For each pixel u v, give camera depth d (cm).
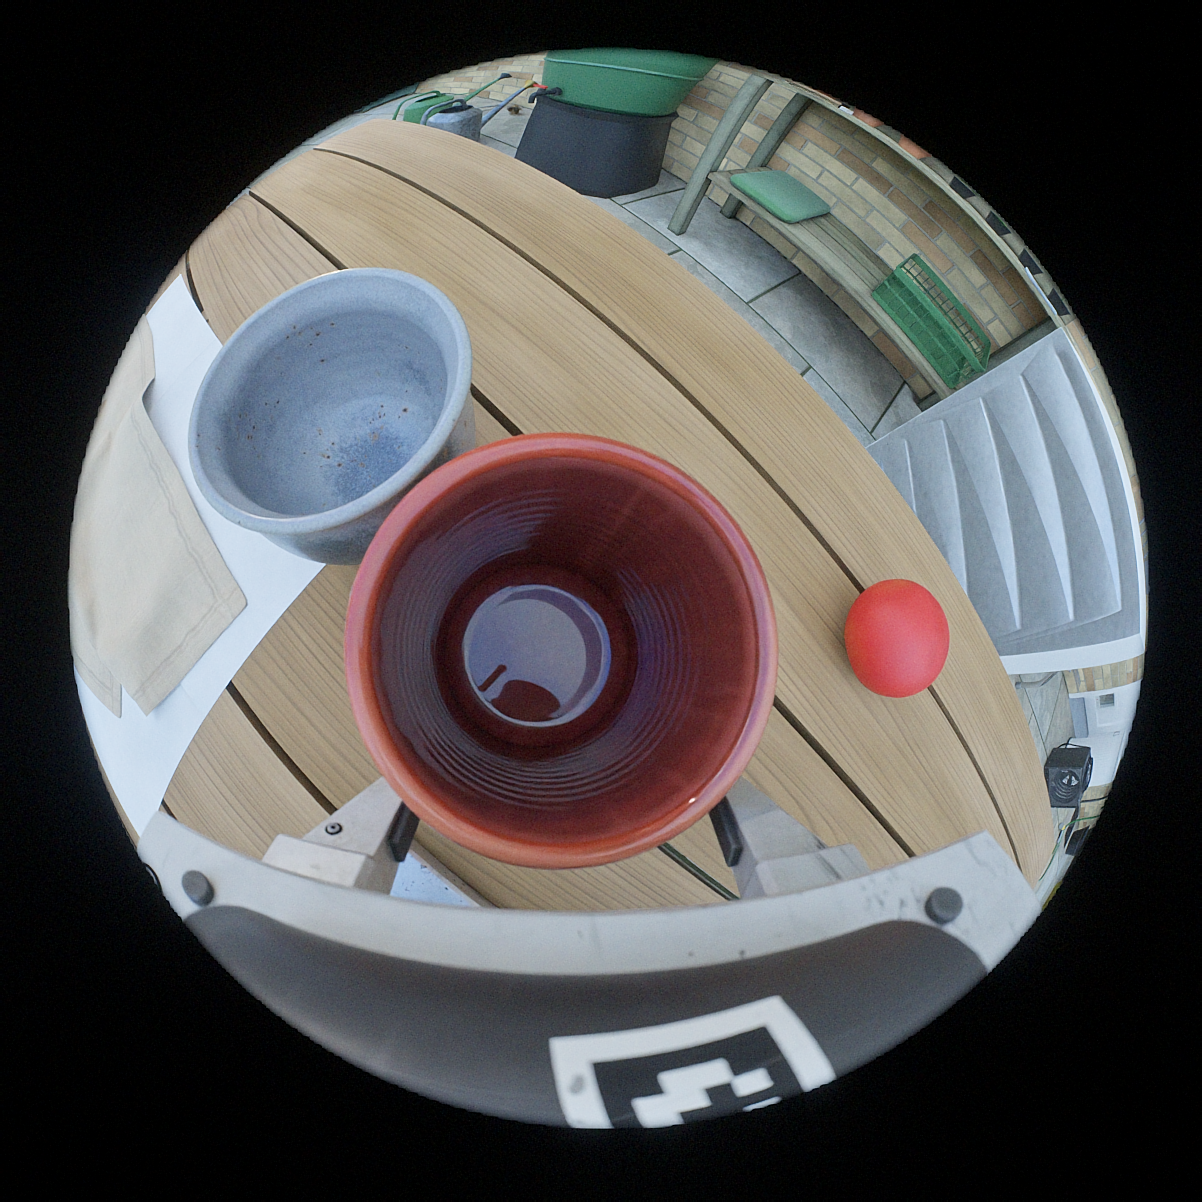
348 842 6.2
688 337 21.8
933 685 22.2
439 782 7.1
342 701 14.9
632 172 111.5
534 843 6.7
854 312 133.7
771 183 95.3
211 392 8.7
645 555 11.7
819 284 135.0
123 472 12.1
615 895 16.0
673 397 20.8
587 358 20.0
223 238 15.6
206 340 15.0
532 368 19.2
